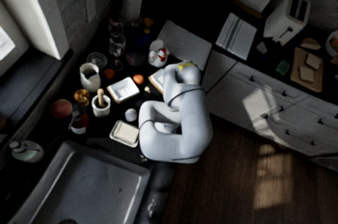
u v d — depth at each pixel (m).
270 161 2.201
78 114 0.739
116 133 0.884
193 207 1.804
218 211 1.853
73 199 1.010
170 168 0.936
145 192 0.869
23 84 0.738
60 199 0.996
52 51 0.778
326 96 1.410
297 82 1.377
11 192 0.753
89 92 0.960
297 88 1.400
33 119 0.817
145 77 1.074
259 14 1.488
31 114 0.787
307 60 1.445
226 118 2.077
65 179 1.029
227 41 1.338
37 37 0.730
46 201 0.977
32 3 0.597
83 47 0.989
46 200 0.978
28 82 0.745
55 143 0.842
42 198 0.946
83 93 0.905
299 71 1.393
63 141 0.873
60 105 0.833
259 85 1.516
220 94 1.766
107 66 1.035
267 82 1.476
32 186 0.772
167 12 1.289
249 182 2.043
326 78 1.477
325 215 2.144
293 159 2.294
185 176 1.883
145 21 1.152
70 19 0.775
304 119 1.720
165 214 1.720
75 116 0.736
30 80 0.749
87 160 1.085
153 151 0.538
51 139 0.844
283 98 1.562
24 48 0.770
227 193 1.938
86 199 1.024
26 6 0.616
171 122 0.737
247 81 1.517
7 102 0.704
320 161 2.220
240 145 2.170
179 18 1.300
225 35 1.350
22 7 0.626
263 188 2.062
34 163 0.798
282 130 1.968
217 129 2.163
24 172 0.781
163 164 0.934
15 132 0.698
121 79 1.031
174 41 1.212
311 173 2.290
